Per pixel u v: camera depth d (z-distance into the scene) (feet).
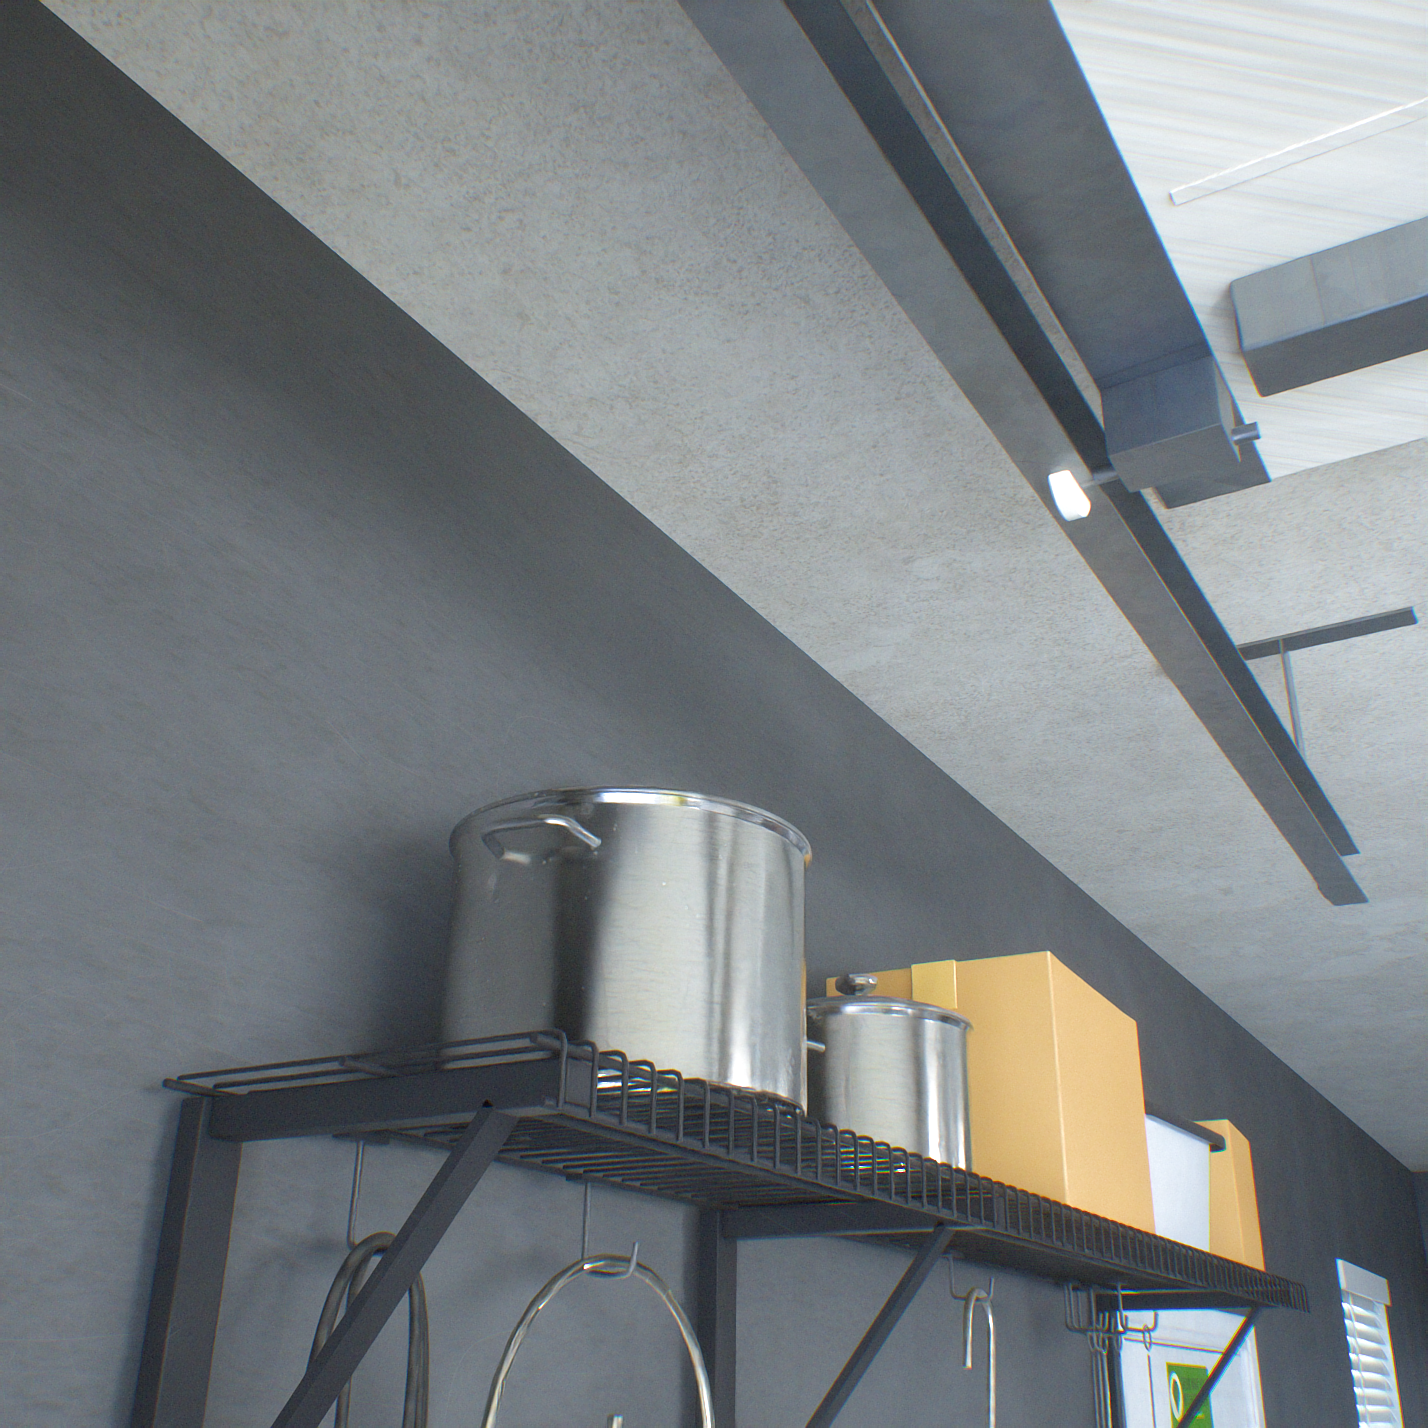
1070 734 6.864
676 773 5.068
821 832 5.950
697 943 3.169
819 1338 5.102
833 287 4.163
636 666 4.988
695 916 3.192
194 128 3.675
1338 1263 13.322
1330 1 2.236
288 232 3.917
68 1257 2.766
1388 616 5.761
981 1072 4.884
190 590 3.371
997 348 2.734
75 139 3.348
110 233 3.382
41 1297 2.702
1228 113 2.434
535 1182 3.979
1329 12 2.254
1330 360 2.711
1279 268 2.722
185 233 3.589
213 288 3.633
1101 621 5.883
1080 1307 6.981
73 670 3.053
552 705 4.516
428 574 4.130
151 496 3.328
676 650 5.245
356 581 3.865
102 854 3.021
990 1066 4.877
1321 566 5.471
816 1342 5.079
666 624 5.222
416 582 4.077
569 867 3.216
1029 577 5.585
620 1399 4.095
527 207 3.905
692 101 3.576
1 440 3.016
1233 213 2.632
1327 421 3.156
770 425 4.754
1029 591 5.680
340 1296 2.967
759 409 4.679
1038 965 4.935
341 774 3.669
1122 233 2.674
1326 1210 13.426
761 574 5.603
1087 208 2.622
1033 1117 4.746
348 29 3.401
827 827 6.008
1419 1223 18.546
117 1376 2.800
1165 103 2.420
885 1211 4.225
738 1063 3.115
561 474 4.833
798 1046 3.317
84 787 3.017
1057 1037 4.830
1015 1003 4.921
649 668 5.059
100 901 2.993
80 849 2.978
